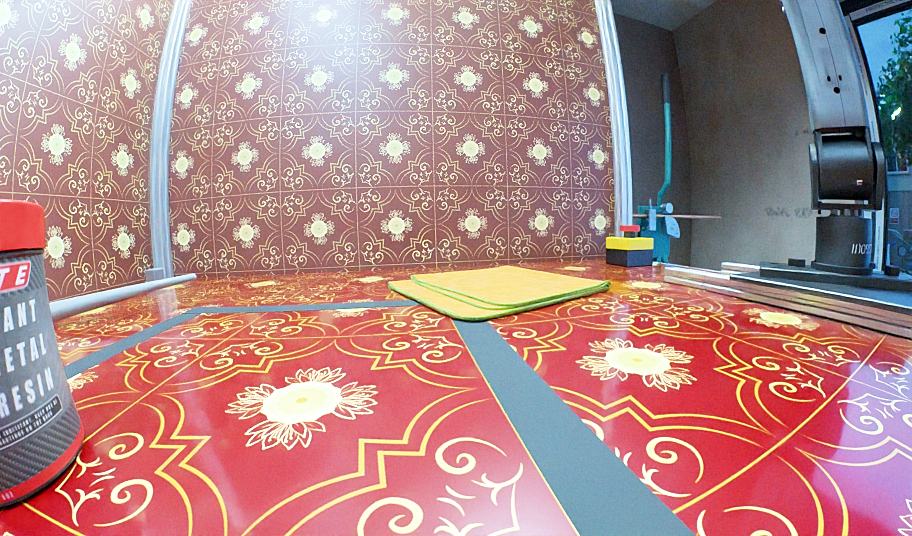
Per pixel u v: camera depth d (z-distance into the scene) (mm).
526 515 69
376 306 307
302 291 391
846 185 158
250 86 512
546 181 637
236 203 534
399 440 104
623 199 642
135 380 123
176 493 62
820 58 144
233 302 323
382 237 591
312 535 60
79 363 124
